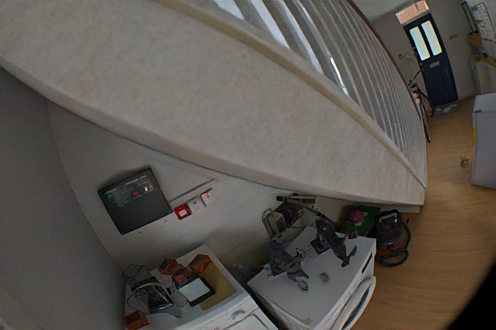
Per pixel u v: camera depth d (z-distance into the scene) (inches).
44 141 26.26
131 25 8.22
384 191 15.85
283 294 22.88
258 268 43.93
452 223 16.83
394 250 29.30
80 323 6.66
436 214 27.24
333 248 19.75
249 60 10.62
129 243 33.50
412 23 81.62
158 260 34.92
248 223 46.51
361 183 13.37
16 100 18.44
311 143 11.29
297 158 10.54
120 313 15.94
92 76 7.01
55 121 32.49
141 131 8.83
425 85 88.92
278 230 44.91
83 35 7.06
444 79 69.06
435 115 75.87
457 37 44.77
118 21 7.96
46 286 7.23
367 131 15.35
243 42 10.58
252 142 9.52
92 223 31.13
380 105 20.02
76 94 6.55
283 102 10.97
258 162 9.42
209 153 8.55
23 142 18.28
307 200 53.39
